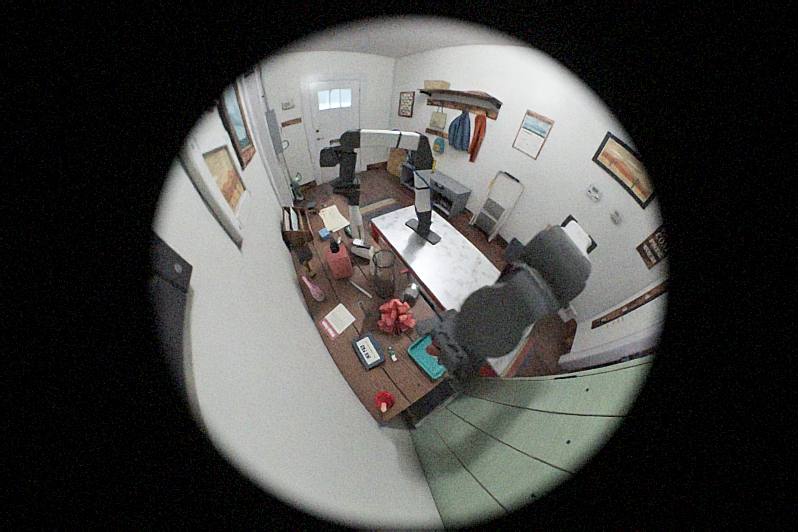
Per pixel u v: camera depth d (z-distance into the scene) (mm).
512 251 1756
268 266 324
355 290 608
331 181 2669
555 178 1000
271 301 264
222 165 131
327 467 84
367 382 431
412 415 688
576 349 1054
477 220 2067
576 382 188
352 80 1228
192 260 70
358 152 2564
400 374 460
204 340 60
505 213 1719
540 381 313
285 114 1140
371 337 502
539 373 1133
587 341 960
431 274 648
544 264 119
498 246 2084
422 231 746
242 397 70
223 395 50
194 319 57
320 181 2549
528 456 122
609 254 776
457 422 433
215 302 96
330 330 507
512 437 203
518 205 1559
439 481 176
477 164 1690
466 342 116
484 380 623
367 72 1193
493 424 299
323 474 69
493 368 462
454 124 1409
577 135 544
